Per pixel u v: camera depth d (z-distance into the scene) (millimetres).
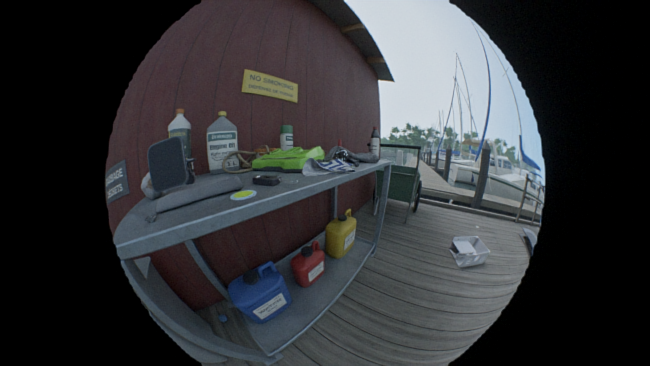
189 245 293
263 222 662
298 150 440
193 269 322
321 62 758
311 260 572
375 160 563
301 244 947
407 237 1083
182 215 83
